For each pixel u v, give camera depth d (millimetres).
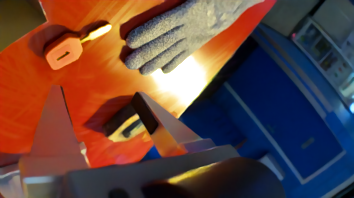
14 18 93
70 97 233
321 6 3142
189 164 89
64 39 158
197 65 385
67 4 141
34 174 61
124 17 194
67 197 55
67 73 201
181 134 137
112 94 289
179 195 54
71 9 148
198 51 344
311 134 2640
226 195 56
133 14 198
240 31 379
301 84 1693
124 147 492
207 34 295
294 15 2945
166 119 144
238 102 3296
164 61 287
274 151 3013
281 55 1771
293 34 3625
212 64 423
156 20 216
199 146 132
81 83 228
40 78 179
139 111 150
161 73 328
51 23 144
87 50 197
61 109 99
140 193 64
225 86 3401
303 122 2703
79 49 178
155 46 248
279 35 2753
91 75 230
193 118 2894
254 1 297
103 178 61
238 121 3338
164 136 135
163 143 135
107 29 188
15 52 136
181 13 226
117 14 185
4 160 220
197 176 64
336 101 2312
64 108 101
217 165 77
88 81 234
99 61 221
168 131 133
